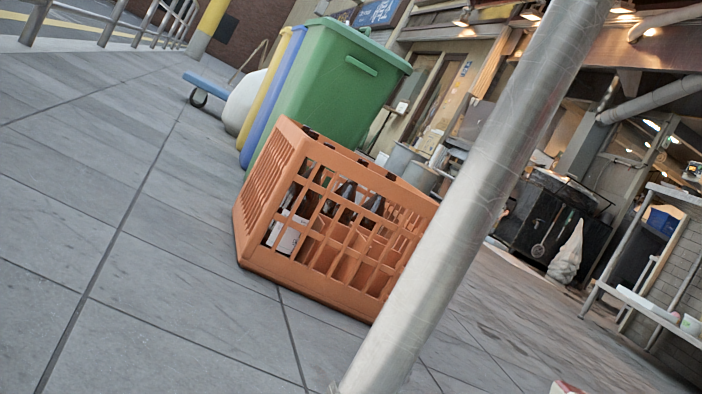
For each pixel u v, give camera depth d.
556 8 0.418
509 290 3.108
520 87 0.420
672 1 5.134
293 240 1.231
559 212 5.830
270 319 1.017
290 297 1.183
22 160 1.095
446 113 9.448
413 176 6.725
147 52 6.353
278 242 1.190
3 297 0.642
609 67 5.734
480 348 1.591
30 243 0.801
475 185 0.424
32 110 1.482
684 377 3.475
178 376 0.691
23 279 0.702
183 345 0.769
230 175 2.090
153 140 1.956
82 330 0.671
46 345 0.605
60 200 1.013
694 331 3.036
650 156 6.003
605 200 6.342
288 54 2.351
